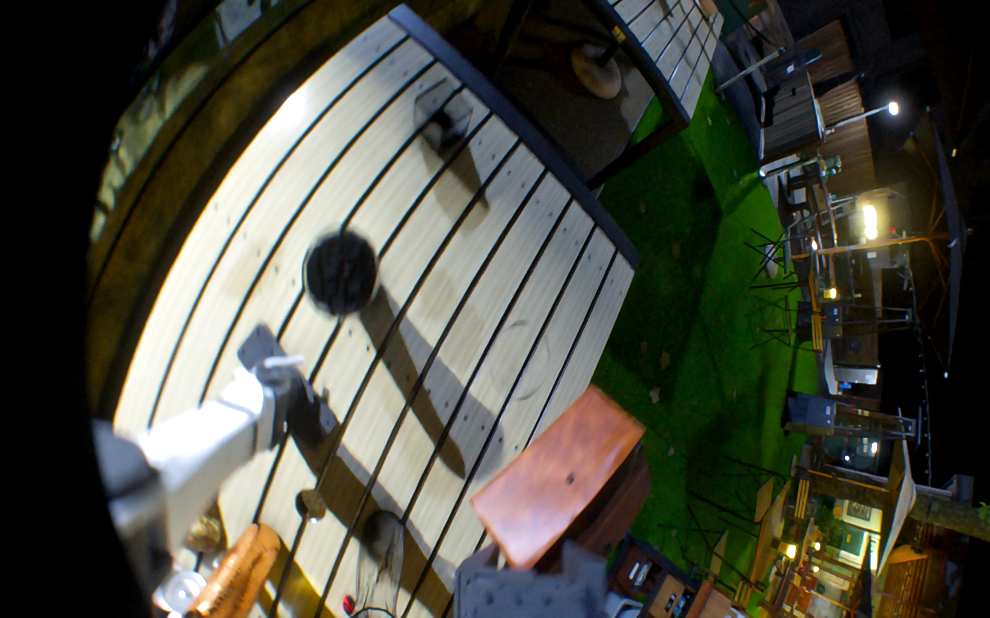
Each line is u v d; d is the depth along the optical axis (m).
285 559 0.288
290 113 0.308
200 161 0.342
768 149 3.283
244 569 0.190
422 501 0.432
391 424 0.413
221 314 0.261
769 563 1.670
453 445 0.469
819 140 2.516
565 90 1.500
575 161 1.525
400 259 0.427
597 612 0.159
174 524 0.061
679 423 2.019
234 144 0.427
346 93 0.362
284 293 0.323
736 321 2.574
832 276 2.933
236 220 0.272
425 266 0.450
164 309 0.199
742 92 3.283
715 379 2.315
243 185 0.274
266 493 0.298
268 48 0.367
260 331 0.294
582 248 0.642
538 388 0.562
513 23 0.885
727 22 2.847
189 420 0.108
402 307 0.430
